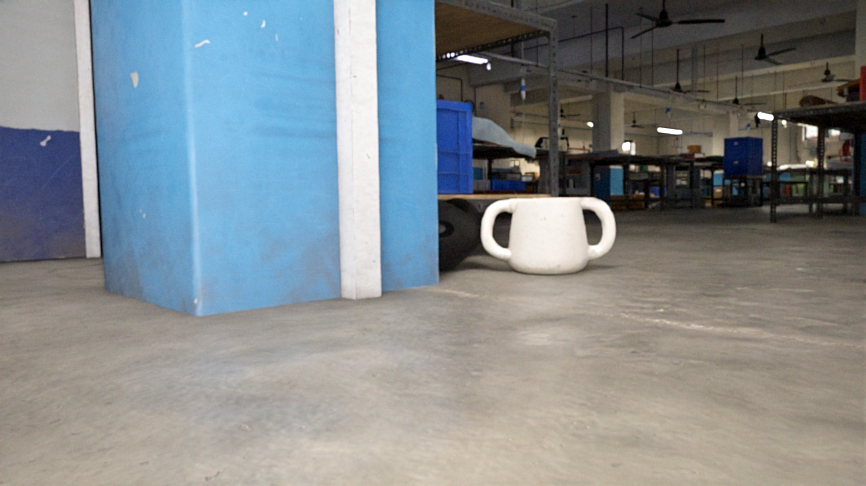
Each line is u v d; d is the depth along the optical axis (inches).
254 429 20.83
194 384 26.16
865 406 22.17
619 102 587.86
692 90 444.51
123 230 51.65
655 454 18.30
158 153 45.18
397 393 24.51
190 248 42.13
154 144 45.63
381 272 52.32
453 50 102.36
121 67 49.91
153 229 46.76
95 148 94.08
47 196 88.60
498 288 53.26
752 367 27.45
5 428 21.29
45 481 17.13
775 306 42.52
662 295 48.06
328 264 48.86
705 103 450.14
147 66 45.88
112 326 39.06
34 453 19.09
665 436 19.67
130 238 50.53
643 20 415.07
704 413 21.70
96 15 53.76
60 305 47.71
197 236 42.06
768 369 27.09
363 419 21.63
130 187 49.84
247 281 44.47
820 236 114.16
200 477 17.23
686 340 32.82
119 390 25.47
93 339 35.32
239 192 43.87
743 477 16.71
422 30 54.27
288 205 46.40
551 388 24.85
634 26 429.00
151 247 47.28
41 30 87.42
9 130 85.37
